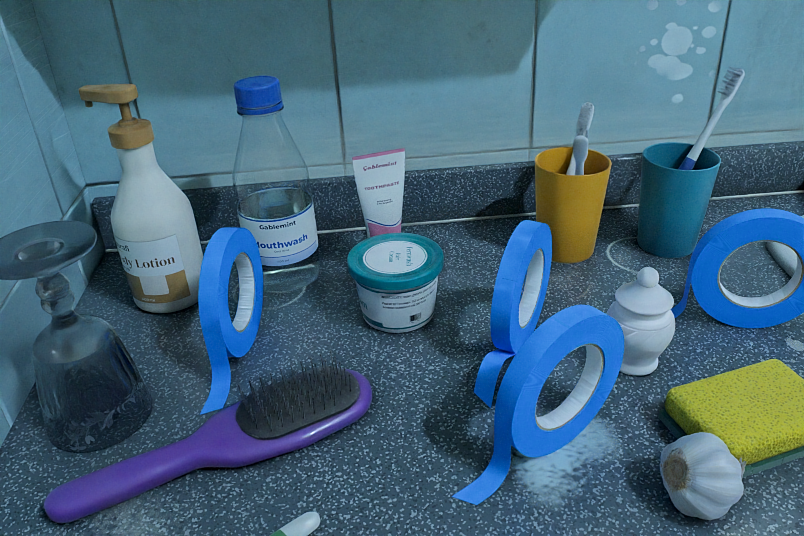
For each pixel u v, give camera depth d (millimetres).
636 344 502
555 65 695
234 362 565
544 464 456
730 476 389
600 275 653
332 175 733
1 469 472
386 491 443
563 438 463
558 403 506
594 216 648
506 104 712
